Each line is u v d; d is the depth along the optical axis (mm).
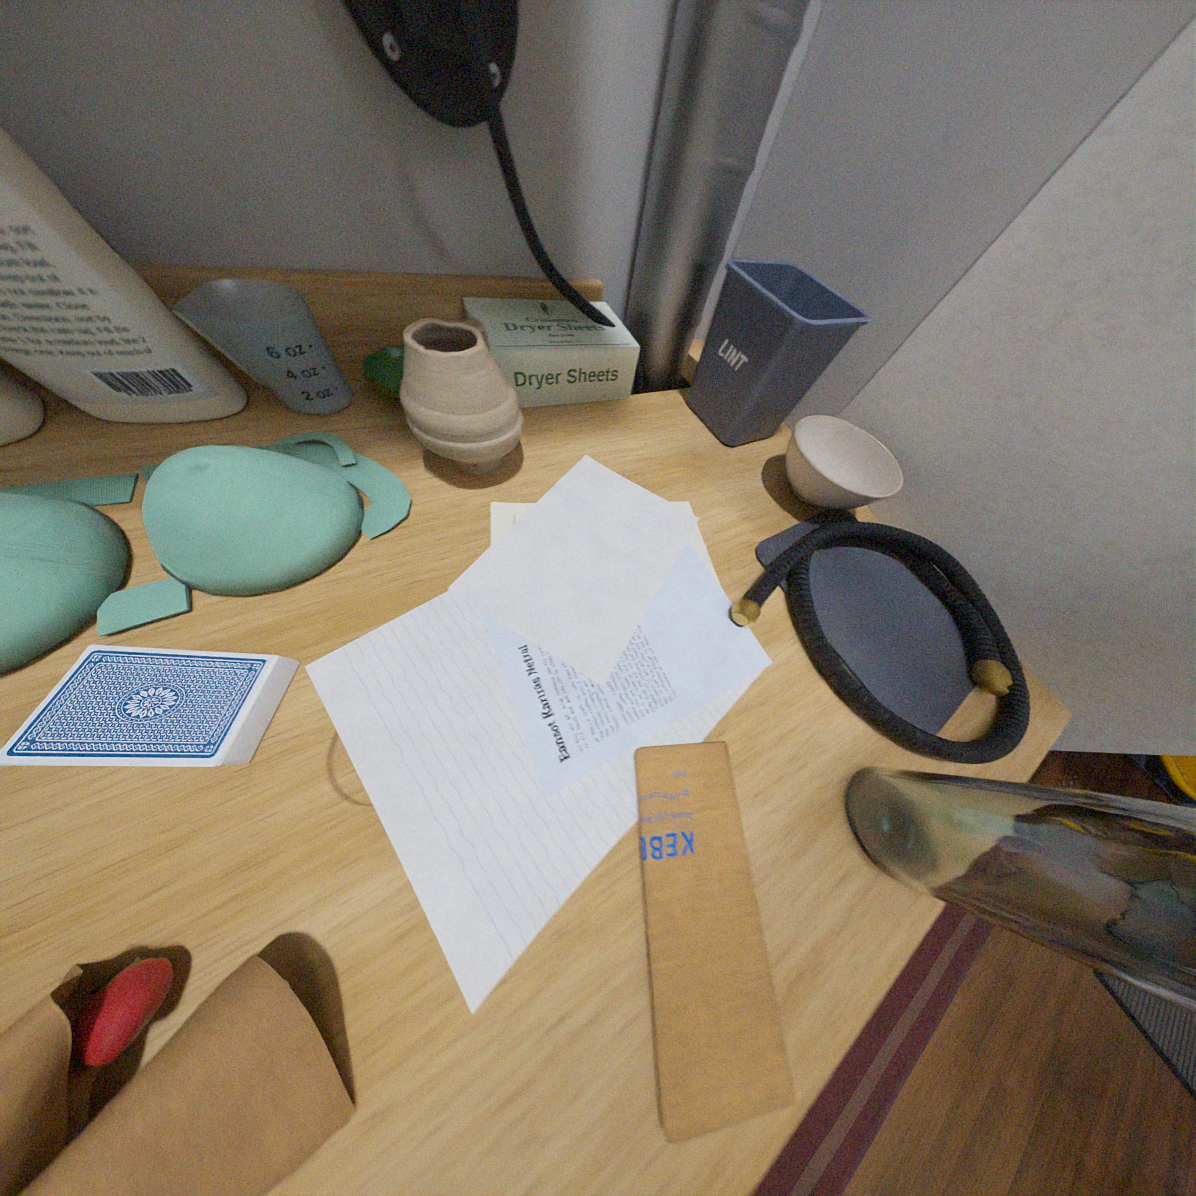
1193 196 177
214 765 148
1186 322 190
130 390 222
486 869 162
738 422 346
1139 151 185
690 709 219
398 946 145
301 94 204
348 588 215
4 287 171
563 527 272
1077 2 185
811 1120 720
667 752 201
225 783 159
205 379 238
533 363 302
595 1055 141
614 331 338
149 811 150
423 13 176
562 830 175
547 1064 137
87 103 179
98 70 174
